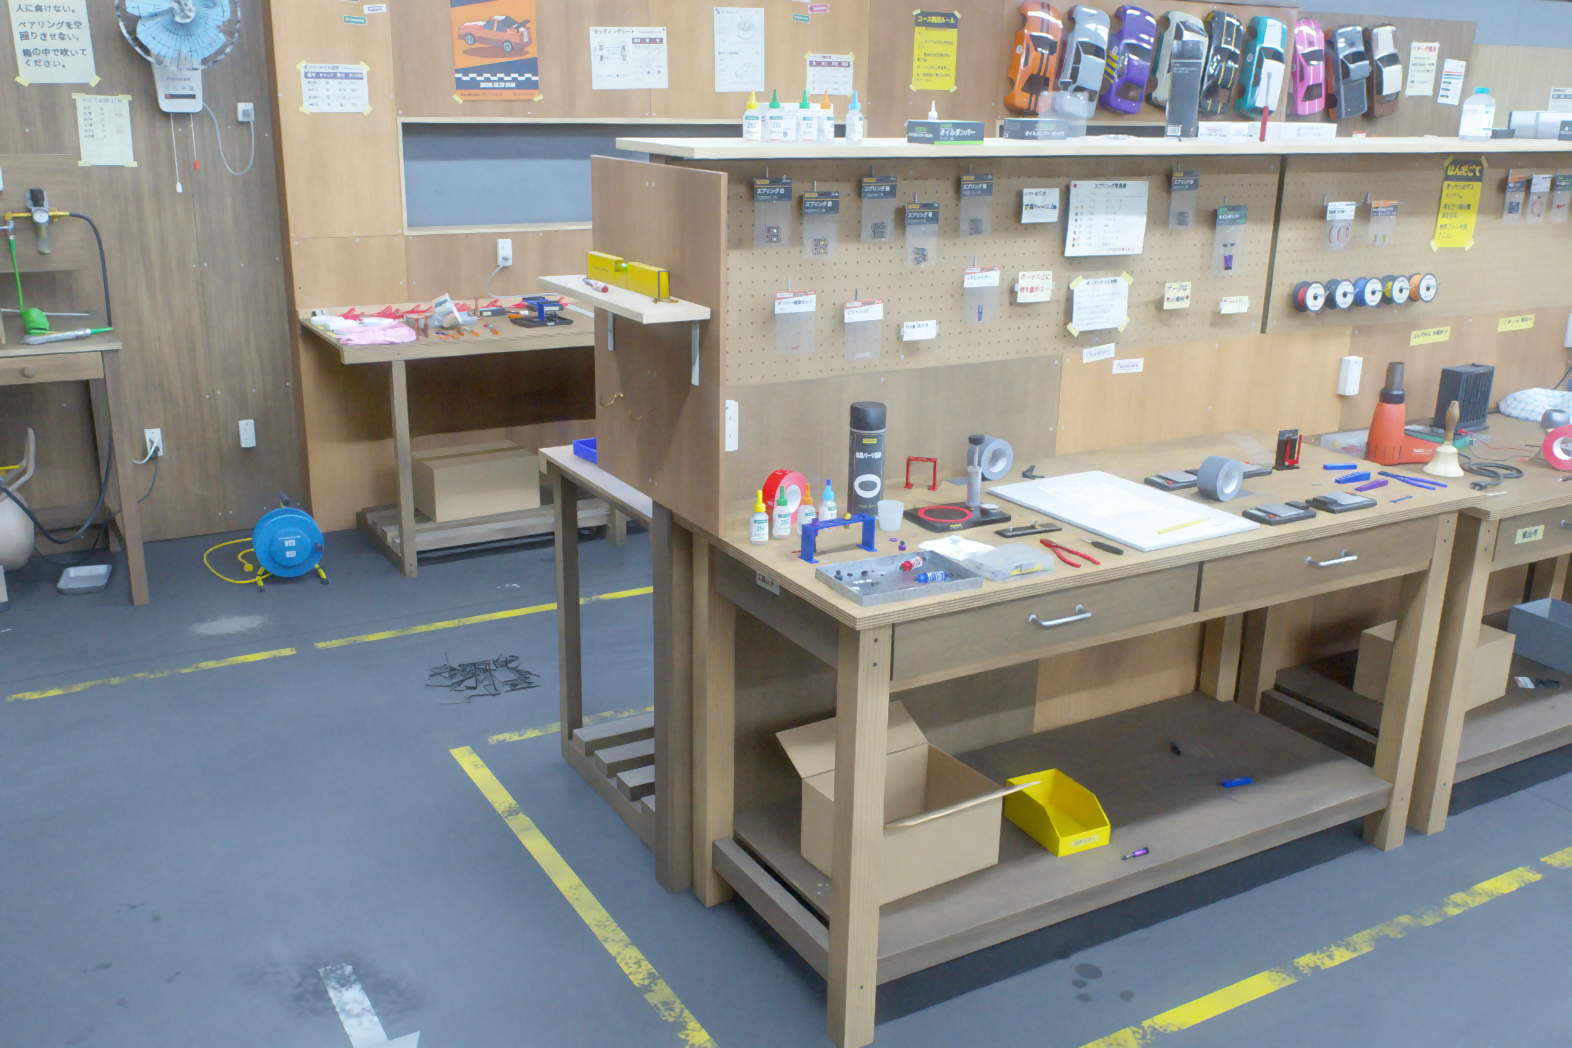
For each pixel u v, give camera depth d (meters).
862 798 2.272
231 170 4.723
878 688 2.227
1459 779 3.174
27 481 4.663
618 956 2.657
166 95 4.519
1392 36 7.213
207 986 2.545
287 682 3.813
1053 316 2.968
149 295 4.698
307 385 4.890
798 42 5.480
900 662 2.234
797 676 2.881
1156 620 2.510
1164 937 2.755
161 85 4.505
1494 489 3.038
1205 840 2.794
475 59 4.878
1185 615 2.554
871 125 5.743
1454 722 3.083
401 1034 2.429
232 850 2.989
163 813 3.131
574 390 5.397
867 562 2.326
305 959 2.628
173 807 3.157
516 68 4.957
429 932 2.719
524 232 5.133
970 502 2.643
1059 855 2.720
